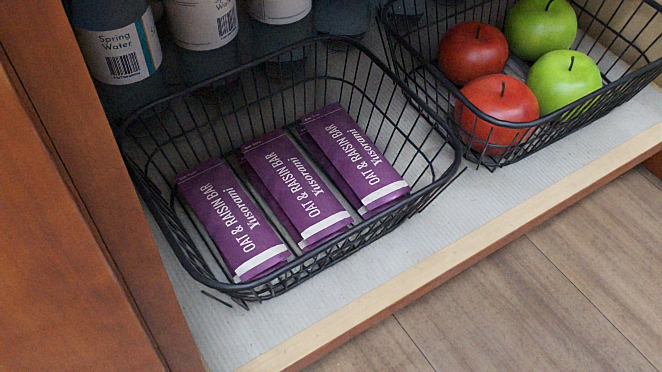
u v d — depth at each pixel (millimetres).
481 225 528
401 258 506
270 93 562
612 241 661
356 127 563
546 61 576
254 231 488
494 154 557
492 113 527
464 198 546
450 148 582
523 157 573
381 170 529
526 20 615
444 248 514
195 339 460
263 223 496
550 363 576
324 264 483
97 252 204
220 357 452
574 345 587
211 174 529
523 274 634
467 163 571
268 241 484
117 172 211
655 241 662
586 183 559
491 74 559
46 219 180
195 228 517
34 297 202
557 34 610
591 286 627
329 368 569
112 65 496
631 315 608
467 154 559
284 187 516
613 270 639
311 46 669
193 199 511
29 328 212
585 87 560
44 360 231
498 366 573
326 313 475
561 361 577
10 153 157
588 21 683
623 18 643
